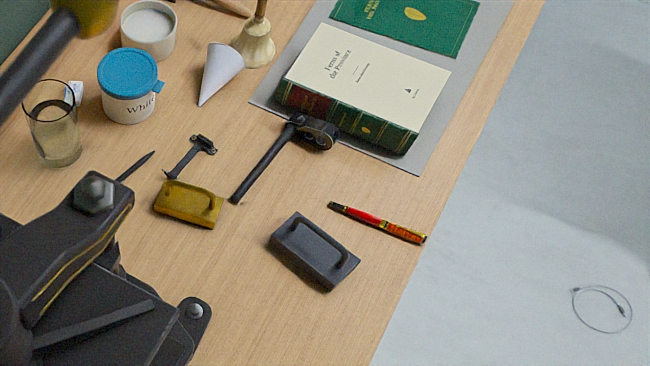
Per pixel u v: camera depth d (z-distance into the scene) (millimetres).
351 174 896
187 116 949
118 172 909
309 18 1019
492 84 954
